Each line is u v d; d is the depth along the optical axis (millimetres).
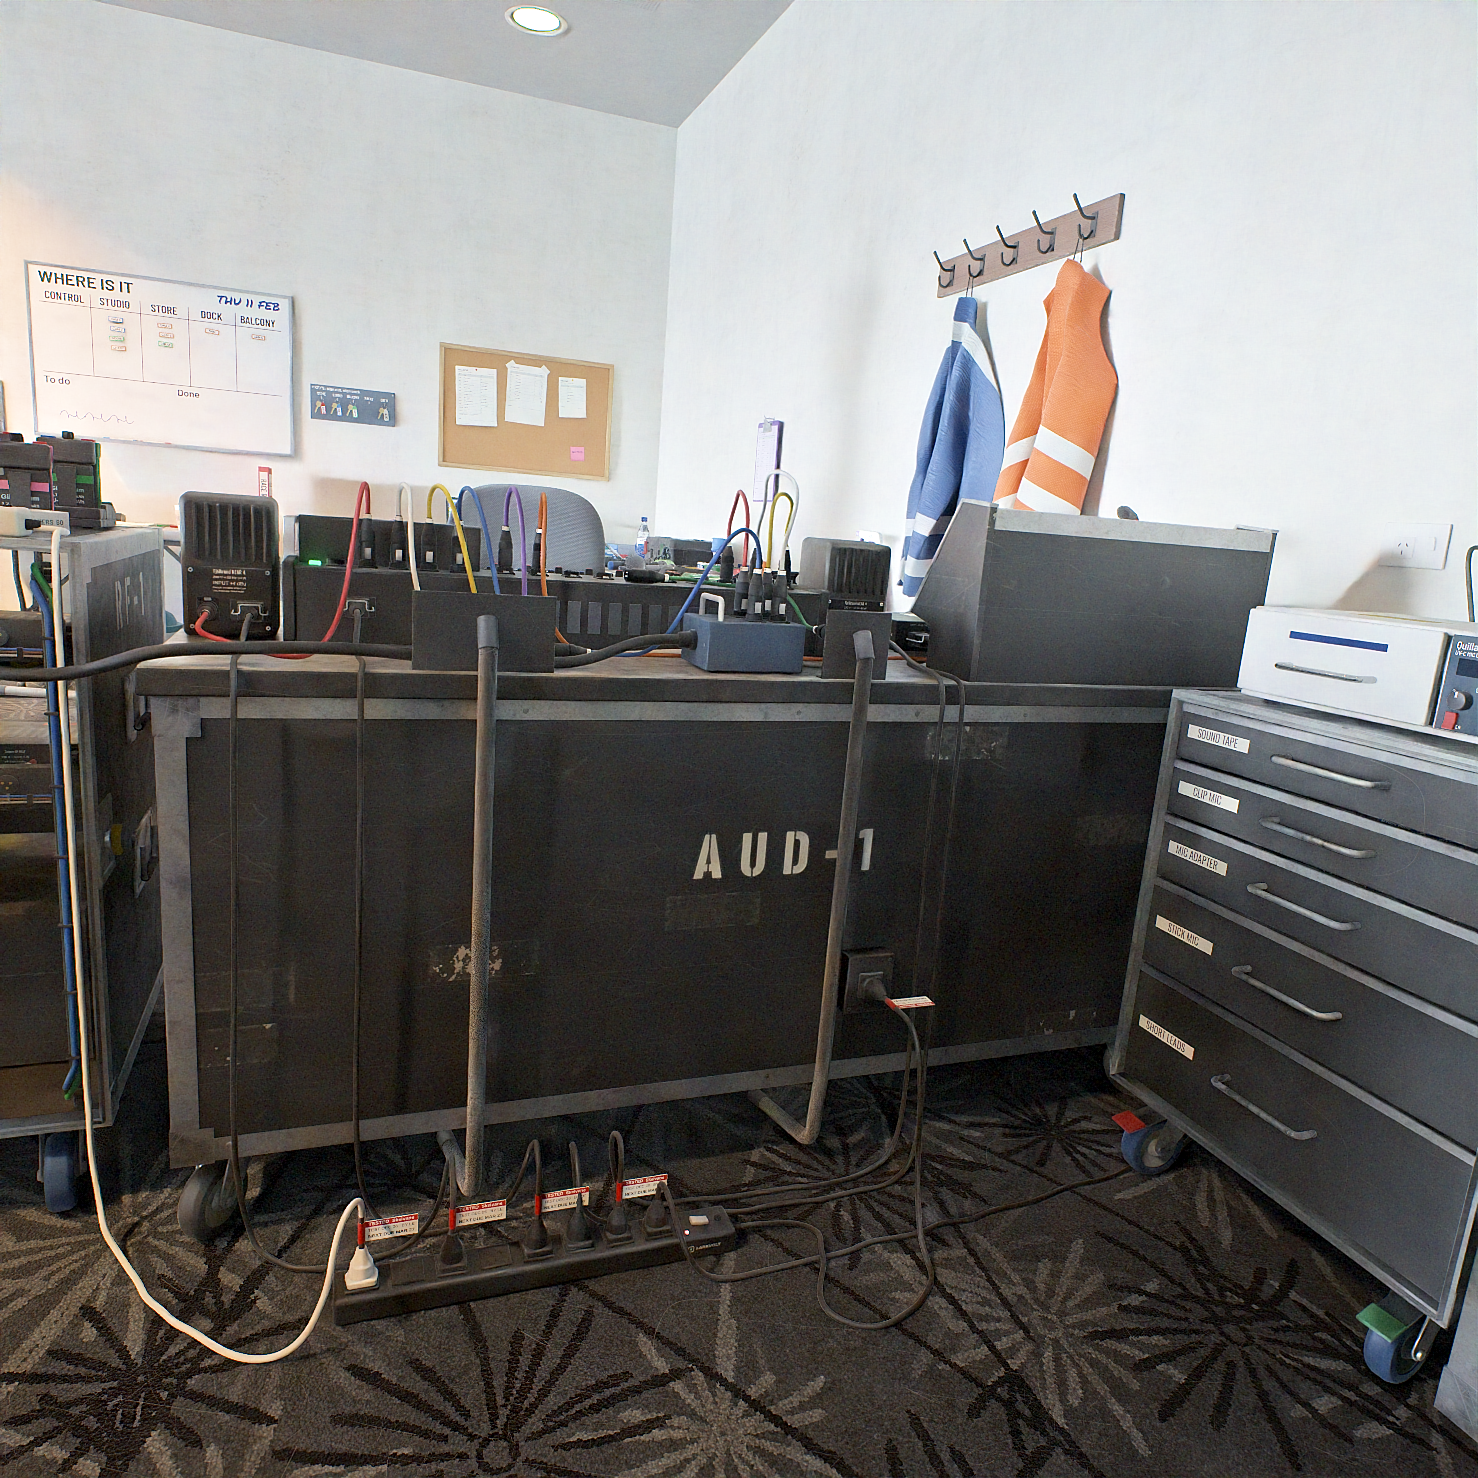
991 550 1467
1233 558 1622
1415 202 1736
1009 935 1640
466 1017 1353
